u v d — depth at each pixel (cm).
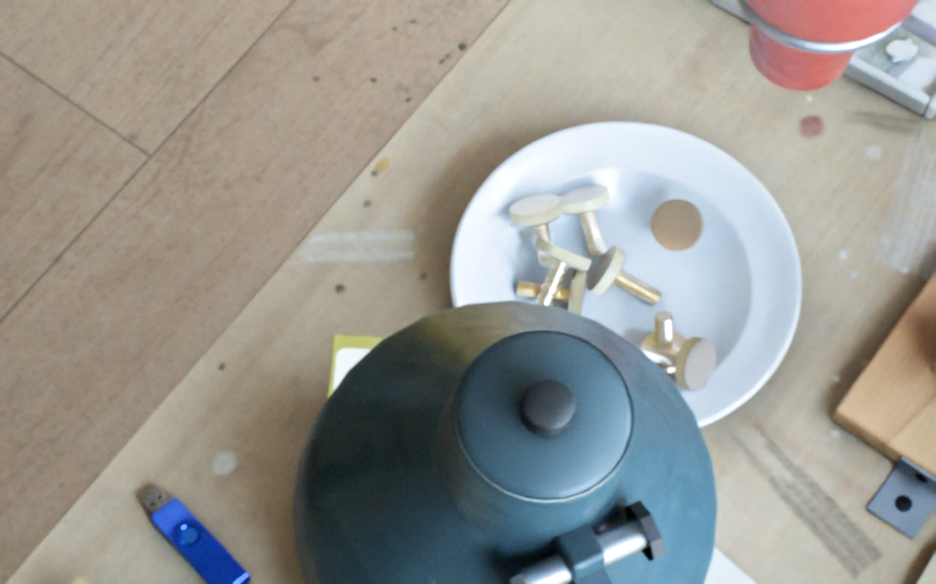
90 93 219.8
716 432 125.8
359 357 116.8
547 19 136.5
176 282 211.8
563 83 134.7
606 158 129.4
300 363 126.9
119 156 217.1
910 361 125.9
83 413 206.2
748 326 125.5
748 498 124.2
